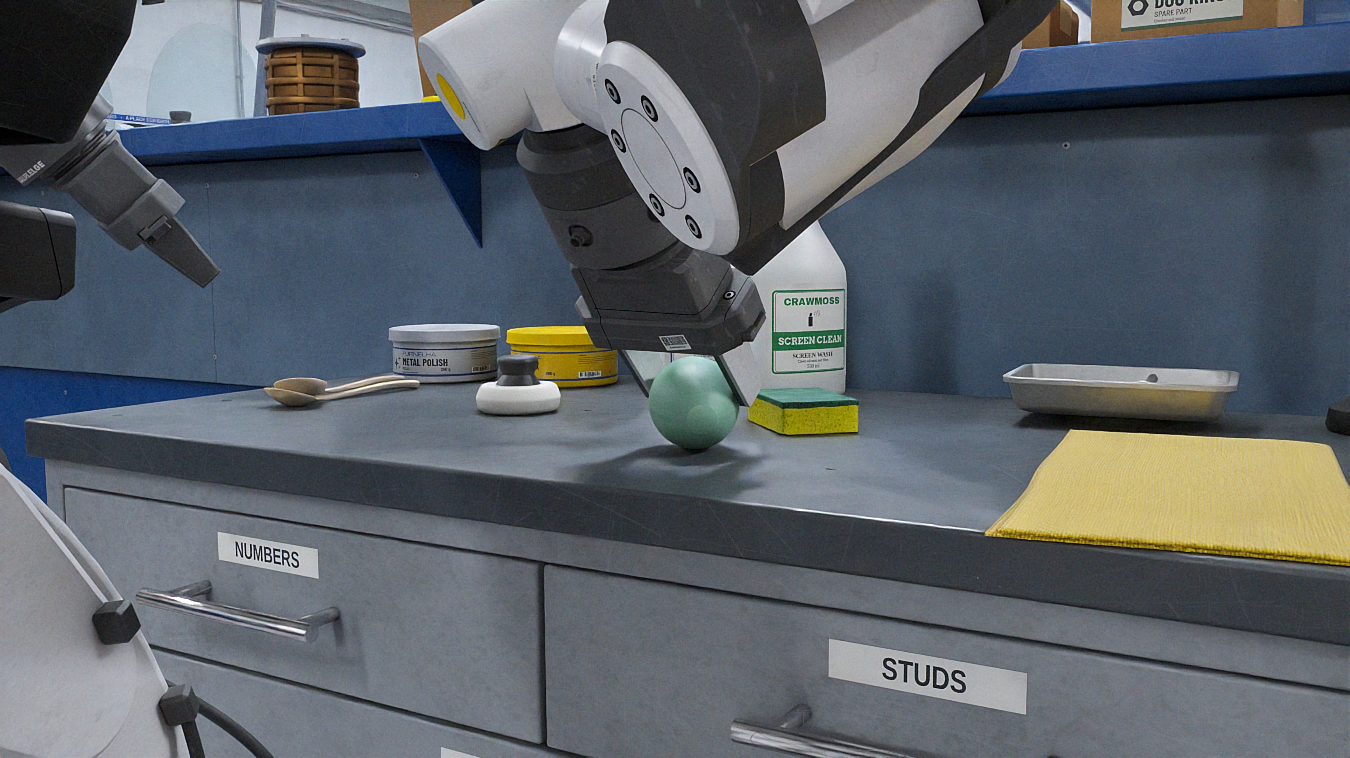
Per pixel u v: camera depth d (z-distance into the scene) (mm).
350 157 1628
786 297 1011
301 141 1504
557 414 946
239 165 1742
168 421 919
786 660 625
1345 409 825
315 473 775
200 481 853
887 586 592
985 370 1209
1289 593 489
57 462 940
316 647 808
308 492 780
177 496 868
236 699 856
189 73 7821
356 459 756
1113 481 651
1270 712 508
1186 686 524
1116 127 1124
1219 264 1090
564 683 701
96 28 363
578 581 689
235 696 856
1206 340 1101
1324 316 1051
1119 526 545
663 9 336
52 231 393
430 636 753
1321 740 499
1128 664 536
